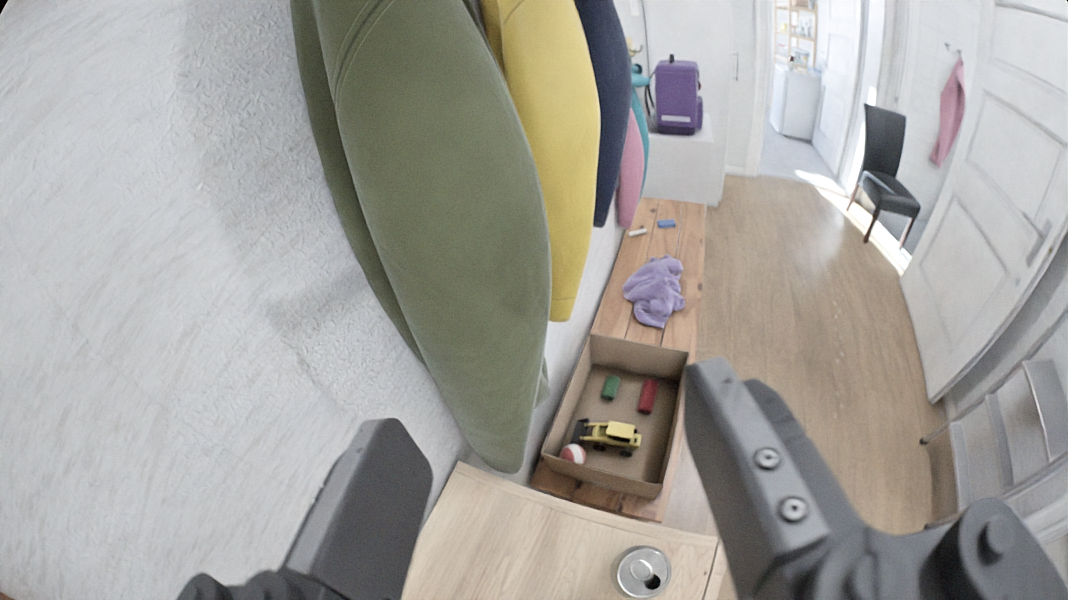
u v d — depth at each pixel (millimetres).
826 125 2459
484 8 331
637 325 1115
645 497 729
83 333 77
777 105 3031
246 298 196
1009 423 381
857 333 1323
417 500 62
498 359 308
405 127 177
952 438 621
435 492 467
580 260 542
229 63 131
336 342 285
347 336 297
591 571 353
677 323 1089
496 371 316
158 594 84
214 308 172
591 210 491
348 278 288
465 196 218
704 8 1313
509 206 240
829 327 1398
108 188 82
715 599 289
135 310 114
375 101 162
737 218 2142
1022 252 348
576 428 893
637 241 1420
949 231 891
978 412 603
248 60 144
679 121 1427
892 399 1028
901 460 833
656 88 1360
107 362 94
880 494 791
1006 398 434
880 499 778
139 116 87
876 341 1253
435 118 182
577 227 500
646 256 1362
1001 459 316
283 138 195
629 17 1175
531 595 341
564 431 868
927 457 771
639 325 1114
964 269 765
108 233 89
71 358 67
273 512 217
